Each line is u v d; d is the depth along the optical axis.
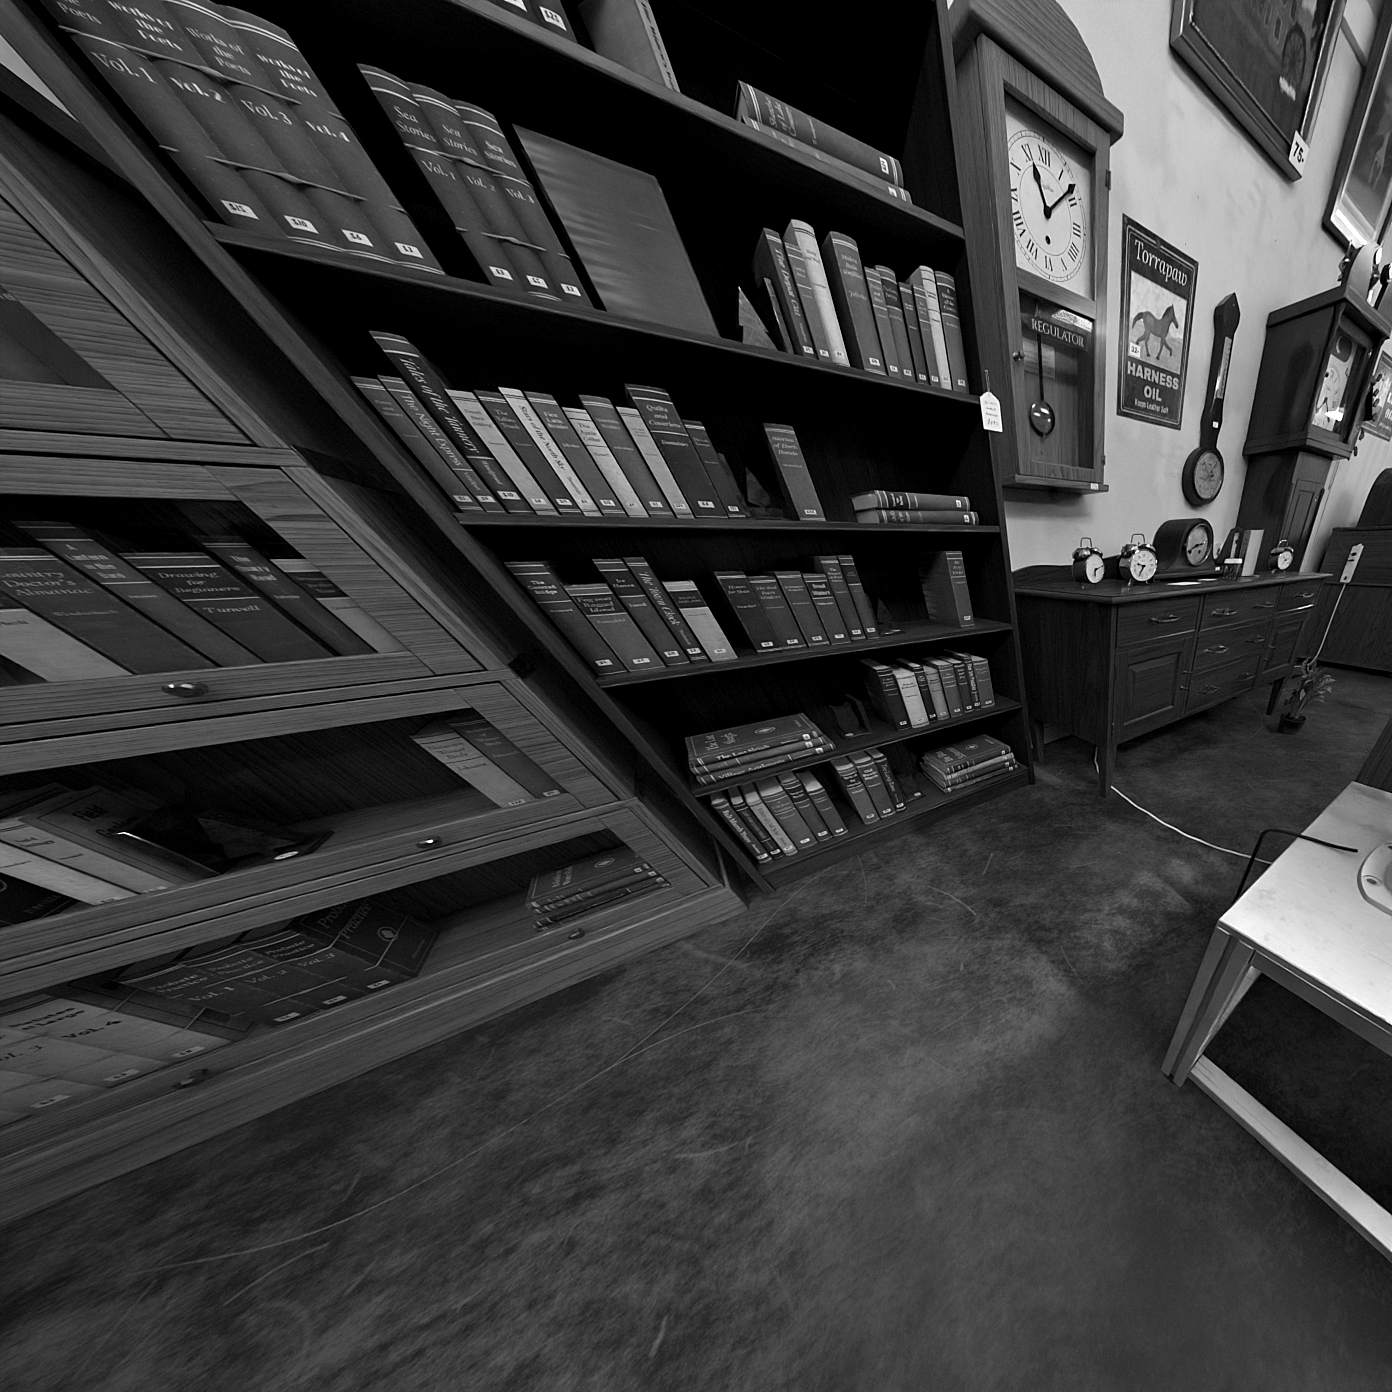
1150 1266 0.532
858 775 1.151
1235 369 1.638
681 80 0.648
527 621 0.634
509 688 0.641
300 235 0.436
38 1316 0.506
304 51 0.456
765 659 0.857
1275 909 0.407
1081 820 1.402
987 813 1.445
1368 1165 0.616
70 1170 0.585
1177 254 1.276
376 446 0.498
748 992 0.868
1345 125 1.440
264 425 0.446
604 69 0.480
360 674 0.554
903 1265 0.535
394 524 0.569
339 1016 0.693
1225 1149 0.634
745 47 0.669
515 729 0.667
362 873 0.635
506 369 0.668
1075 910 1.055
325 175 0.431
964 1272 0.529
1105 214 1.008
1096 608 1.091
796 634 0.900
